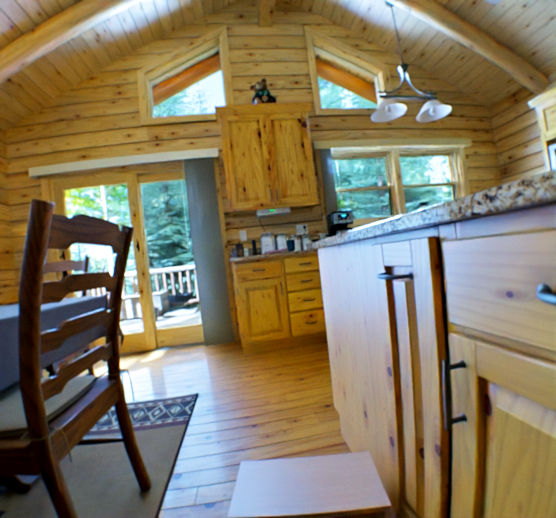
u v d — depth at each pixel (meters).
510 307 0.315
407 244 0.525
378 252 0.645
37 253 0.529
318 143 2.909
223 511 0.831
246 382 1.849
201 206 2.758
